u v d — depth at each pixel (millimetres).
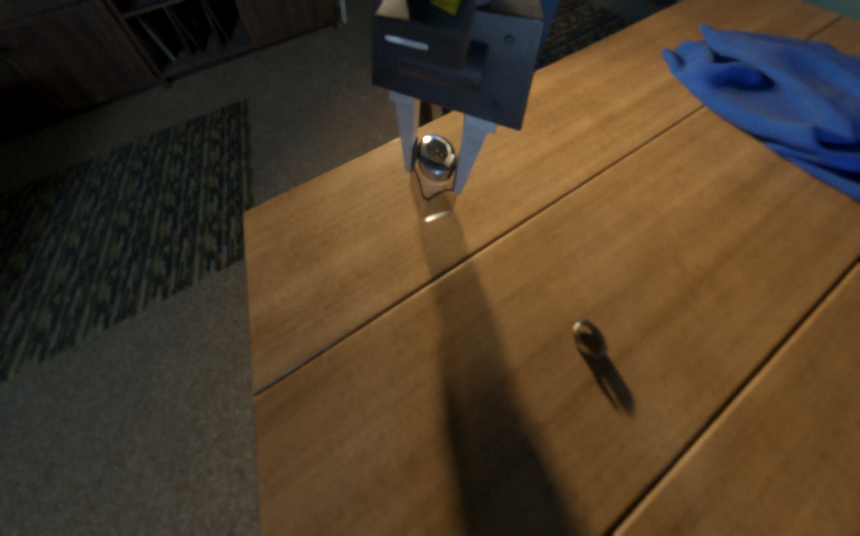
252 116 1333
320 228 326
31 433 693
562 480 196
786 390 214
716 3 540
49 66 1227
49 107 1314
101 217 1055
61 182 1177
